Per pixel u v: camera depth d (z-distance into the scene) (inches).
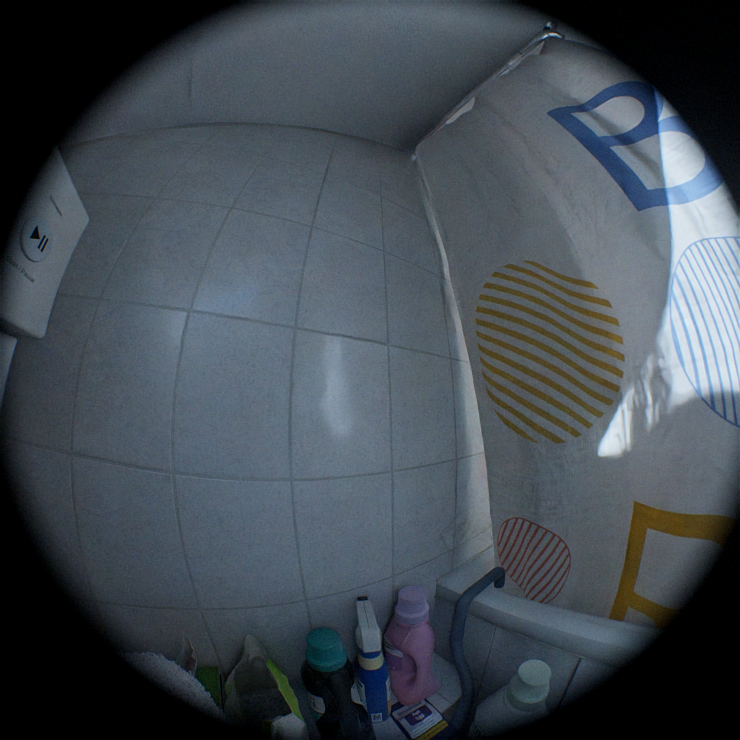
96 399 5.71
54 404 4.06
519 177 14.07
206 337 9.79
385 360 15.38
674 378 5.07
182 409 8.44
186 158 9.56
